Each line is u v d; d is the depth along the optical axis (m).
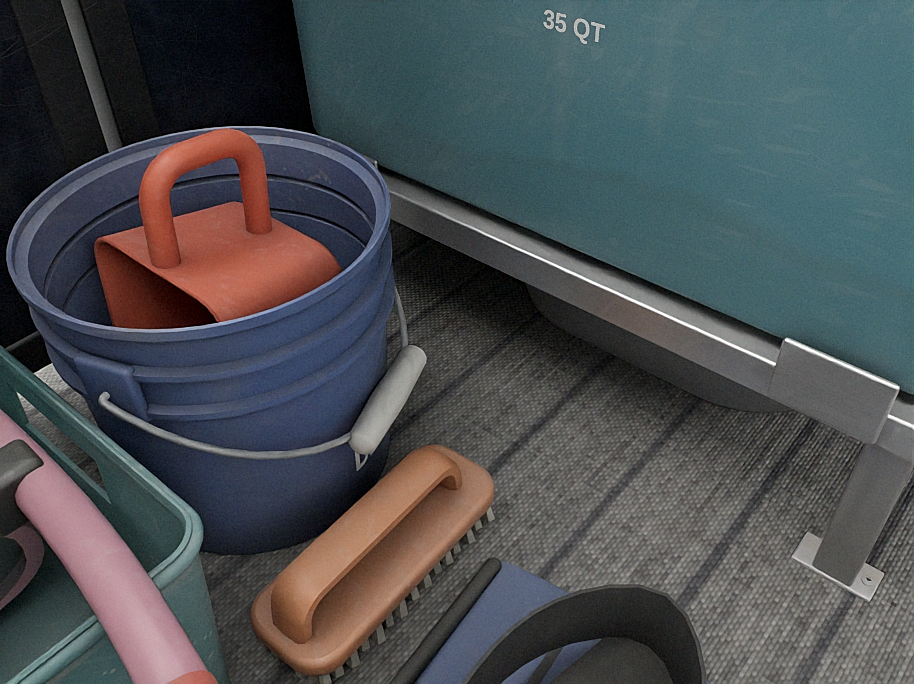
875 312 0.415
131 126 0.606
